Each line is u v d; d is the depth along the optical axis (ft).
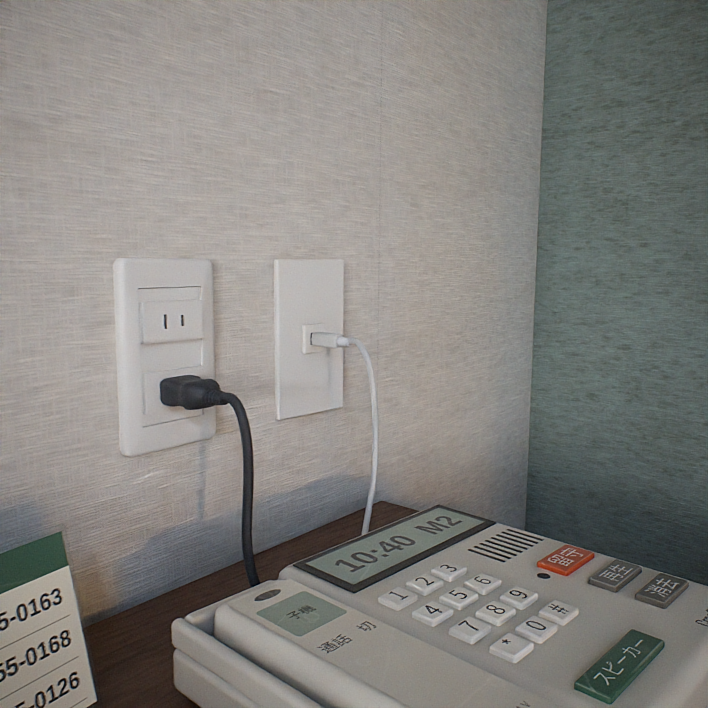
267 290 1.667
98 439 1.358
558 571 1.225
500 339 2.600
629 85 2.485
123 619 1.355
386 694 0.865
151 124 1.384
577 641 1.009
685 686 0.923
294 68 1.668
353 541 1.349
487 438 2.593
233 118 1.540
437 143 2.162
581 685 0.891
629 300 2.560
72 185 1.270
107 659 1.220
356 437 1.985
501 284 2.567
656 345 2.517
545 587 1.175
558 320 2.739
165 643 1.272
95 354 1.336
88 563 1.366
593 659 0.964
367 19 1.855
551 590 1.164
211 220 1.520
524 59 2.544
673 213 2.436
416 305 2.155
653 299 2.507
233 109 1.538
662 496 2.557
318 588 1.179
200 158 1.482
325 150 1.777
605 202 2.579
